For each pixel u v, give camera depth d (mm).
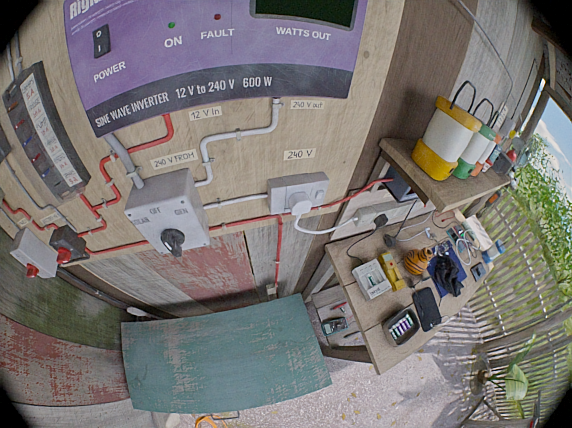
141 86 109
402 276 666
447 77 253
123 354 536
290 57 136
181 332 683
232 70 133
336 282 1509
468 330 1167
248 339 710
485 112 358
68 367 207
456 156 250
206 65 121
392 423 735
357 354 628
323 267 865
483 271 660
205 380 566
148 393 454
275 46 124
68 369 201
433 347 1132
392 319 527
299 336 734
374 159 439
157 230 271
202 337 687
